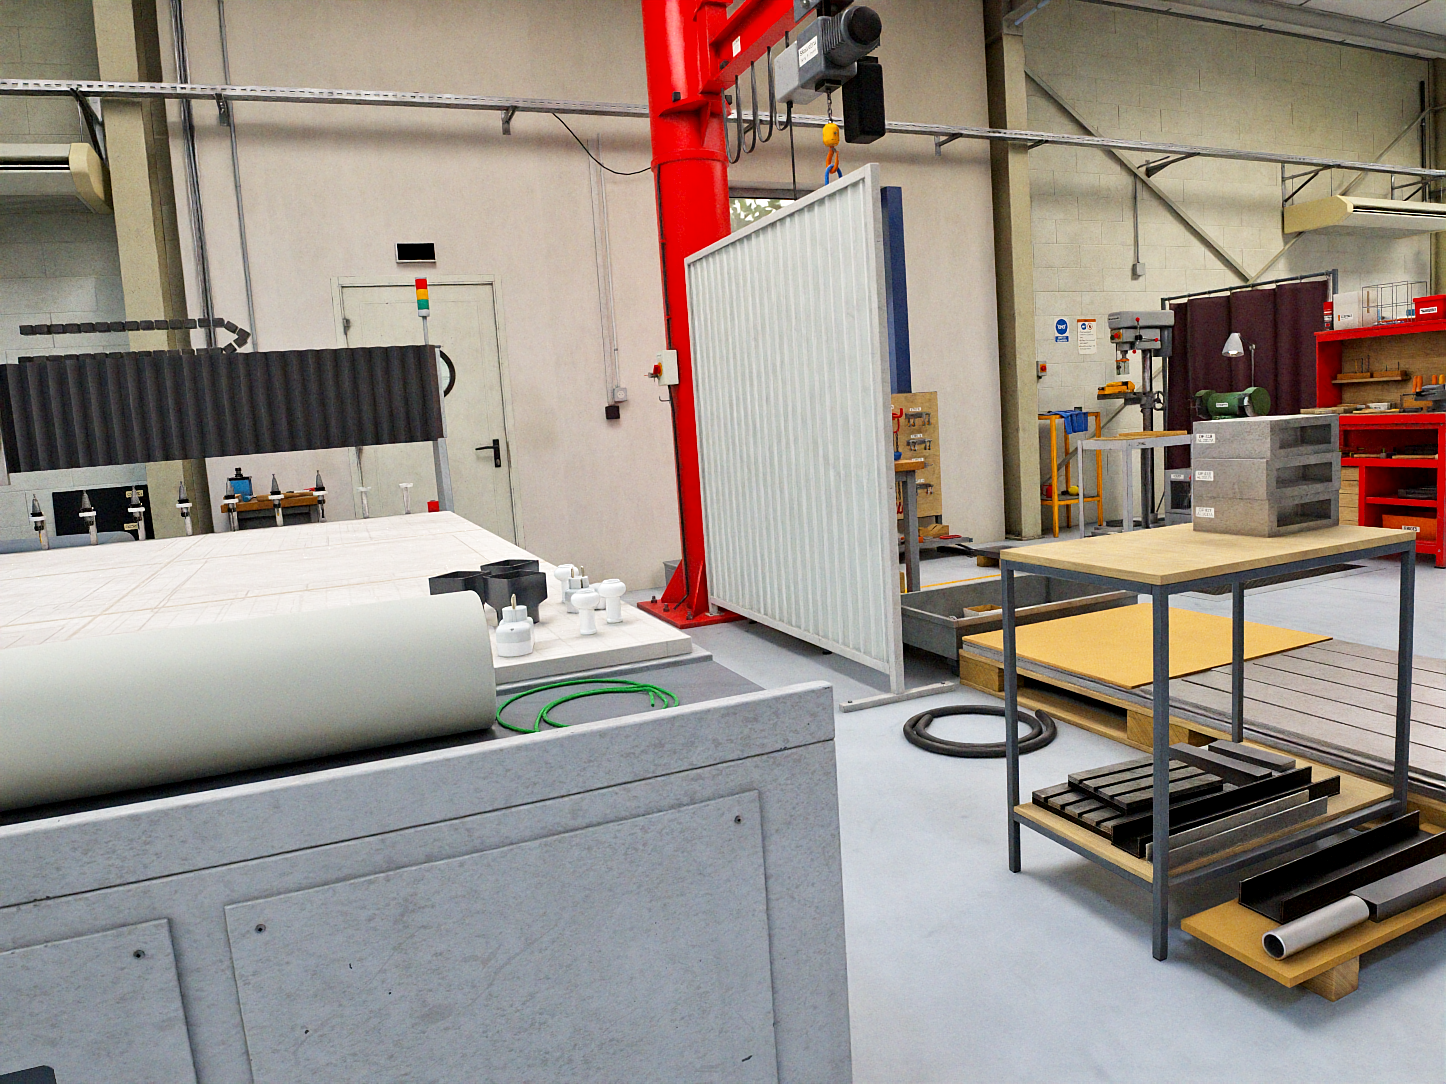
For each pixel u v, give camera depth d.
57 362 4.055
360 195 5.704
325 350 4.447
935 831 2.543
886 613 3.716
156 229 5.502
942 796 2.770
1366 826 2.320
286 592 2.159
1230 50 8.639
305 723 1.030
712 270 4.917
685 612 5.559
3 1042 0.858
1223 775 2.285
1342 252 9.448
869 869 2.358
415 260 5.817
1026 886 2.215
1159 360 8.597
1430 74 9.773
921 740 3.165
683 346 5.395
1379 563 5.710
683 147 5.238
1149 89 8.297
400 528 3.556
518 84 6.000
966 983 1.855
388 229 5.783
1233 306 7.330
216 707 0.991
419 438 4.644
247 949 0.937
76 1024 0.882
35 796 0.953
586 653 1.386
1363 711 2.626
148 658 0.989
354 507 5.849
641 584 6.611
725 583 5.212
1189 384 7.943
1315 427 2.216
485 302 6.044
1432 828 2.123
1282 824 2.024
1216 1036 1.634
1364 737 2.434
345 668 1.043
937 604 4.592
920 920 2.102
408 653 1.070
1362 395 6.419
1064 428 8.137
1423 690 2.758
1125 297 8.381
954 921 2.087
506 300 6.094
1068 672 3.291
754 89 4.589
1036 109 7.844
